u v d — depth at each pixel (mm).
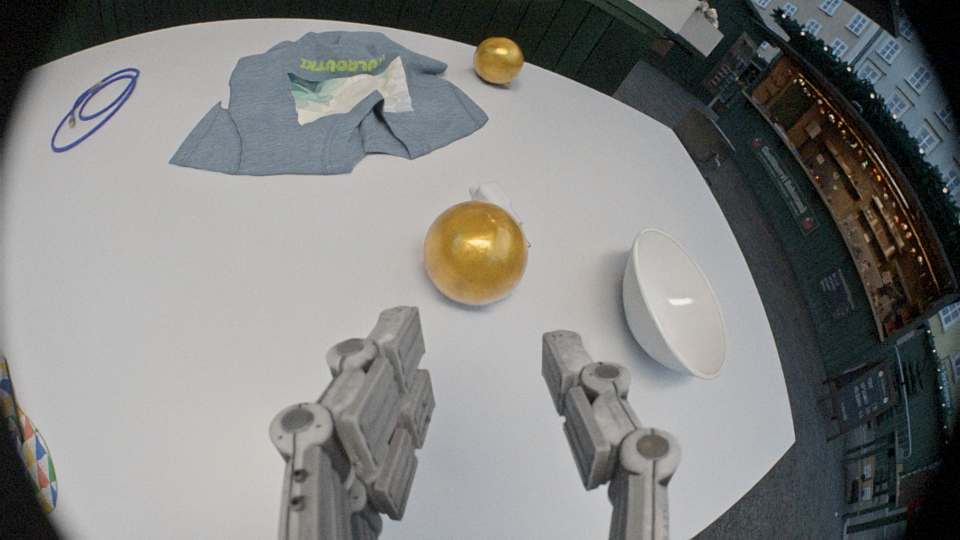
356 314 207
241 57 267
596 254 319
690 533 201
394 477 75
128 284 142
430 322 224
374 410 69
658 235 291
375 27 413
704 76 4694
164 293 155
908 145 962
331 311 201
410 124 312
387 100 316
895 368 1563
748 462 266
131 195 165
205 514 106
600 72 834
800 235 2792
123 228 153
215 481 121
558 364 97
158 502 92
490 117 372
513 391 220
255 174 222
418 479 170
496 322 242
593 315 279
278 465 143
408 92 323
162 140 197
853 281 2020
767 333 410
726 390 304
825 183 3676
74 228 123
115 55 202
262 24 336
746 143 3534
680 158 575
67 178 126
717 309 284
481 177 311
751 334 383
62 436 63
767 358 378
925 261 1562
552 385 102
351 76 313
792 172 2859
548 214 320
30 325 70
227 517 113
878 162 2348
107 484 74
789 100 3323
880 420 1525
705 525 209
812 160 3909
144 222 164
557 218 322
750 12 3178
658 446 59
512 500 181
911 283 1865
